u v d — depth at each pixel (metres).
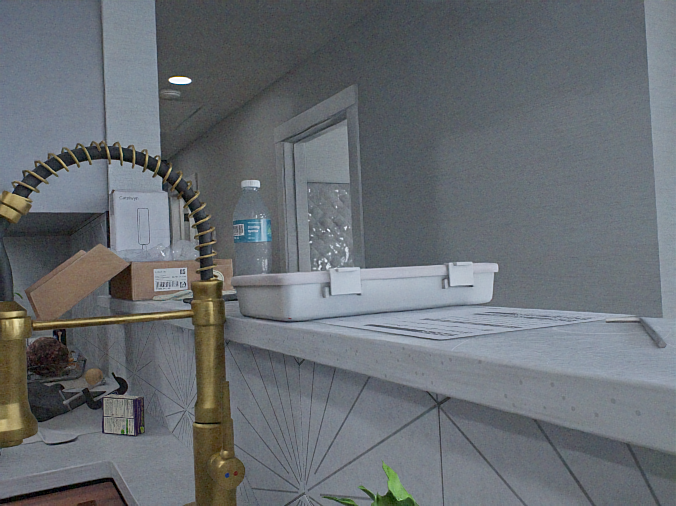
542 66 1.993
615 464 0.314
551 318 0.532
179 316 0.710
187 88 3.978
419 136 2.585
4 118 1.695
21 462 1.022
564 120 1.921
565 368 0.300
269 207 4.046
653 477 0.296
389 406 0.498
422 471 0.461
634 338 0.392
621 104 1.745
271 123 3.976
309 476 0.634
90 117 1.809
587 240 1.859
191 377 1.026
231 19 2.916
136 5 1.865
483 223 2.257
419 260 2.610
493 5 2.180
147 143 1.863
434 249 2.517
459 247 2.379
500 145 2.169
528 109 2.050
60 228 2.581
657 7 1.705
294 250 3.826
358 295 0.644
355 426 0.548
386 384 0.501
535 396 0.315
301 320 0.616
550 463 0.352
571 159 1.902
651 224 1.675
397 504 0.187
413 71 2.609
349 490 0.561
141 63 1.864
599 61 1.804
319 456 0.613
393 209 2.771
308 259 3.878
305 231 3.871
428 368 0.393
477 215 2.284
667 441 0.252
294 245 3.827
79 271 1.256
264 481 0.746
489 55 2.205
